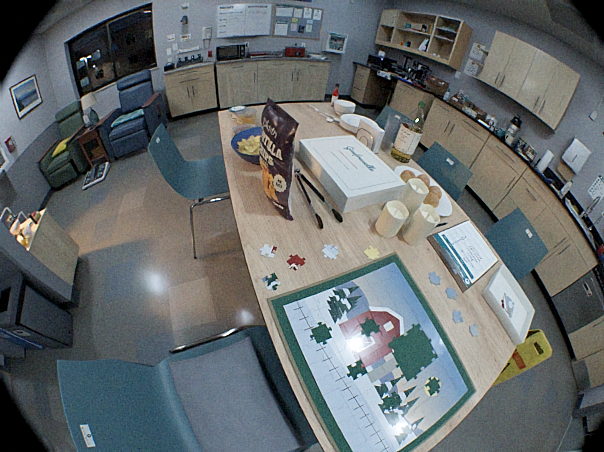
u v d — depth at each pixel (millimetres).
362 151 777
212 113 2806
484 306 485
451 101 2214
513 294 517
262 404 376
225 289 1165
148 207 1464
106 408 172
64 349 548
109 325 820
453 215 731
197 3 1386
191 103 2484
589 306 683
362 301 464
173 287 1103
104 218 1307
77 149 1370
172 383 412
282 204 569
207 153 2031
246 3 1702
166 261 1201
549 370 792
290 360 367
